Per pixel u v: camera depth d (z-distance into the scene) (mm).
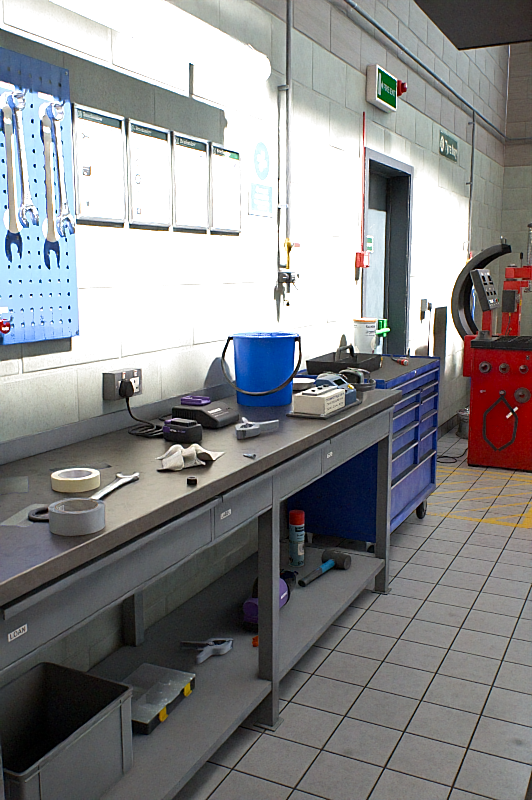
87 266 2358
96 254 2392
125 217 2489
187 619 2841
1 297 2015
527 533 4237
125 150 2483
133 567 1696
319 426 2586
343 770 2238
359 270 4523
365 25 4317
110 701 2001
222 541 3261
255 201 3293
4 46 2003
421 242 5659
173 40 2369
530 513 4582
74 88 2249
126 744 1961
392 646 2975
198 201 2884
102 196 2388
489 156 7618
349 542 4102
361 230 4443
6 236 2057
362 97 4357
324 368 3610
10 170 2010
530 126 8163
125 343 2557
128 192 2507
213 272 3033
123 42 2433
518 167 8276
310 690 2663
